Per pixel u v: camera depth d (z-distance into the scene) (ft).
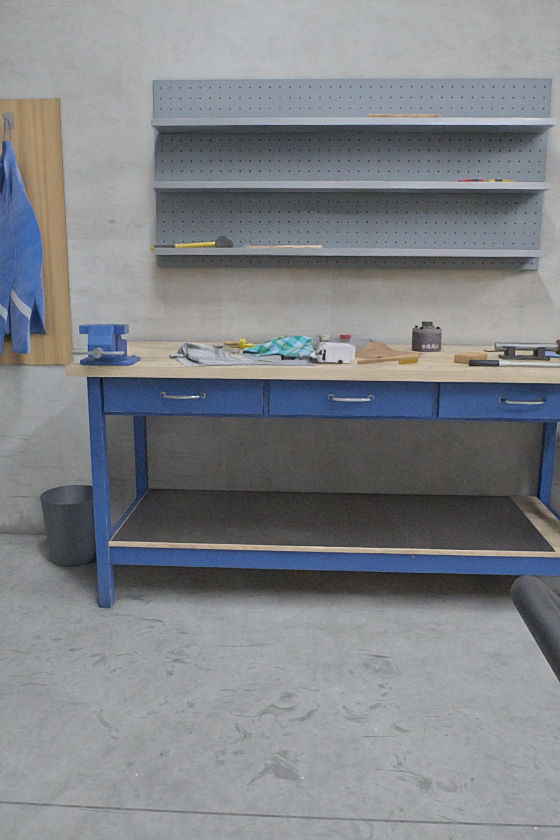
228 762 5.437
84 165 8.918
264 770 5.352
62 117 8.805
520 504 9.043
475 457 9.474
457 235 8.821
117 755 5.502
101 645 7.117
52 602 8.021
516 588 1.851
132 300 9.255
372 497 9.284
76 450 9.739
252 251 8.527
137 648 7.068
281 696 6.290
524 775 5.301
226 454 9.641
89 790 5.124
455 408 7.208
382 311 9.122
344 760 5.467
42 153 8.886
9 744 5.611
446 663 6.831
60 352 9.427
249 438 9.576
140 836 4.708
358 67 8.508
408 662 6.847
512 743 5.666
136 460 9.402
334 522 8.364
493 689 6.404
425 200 8.751
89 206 9.024
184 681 6.509
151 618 7.678
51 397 9.594
